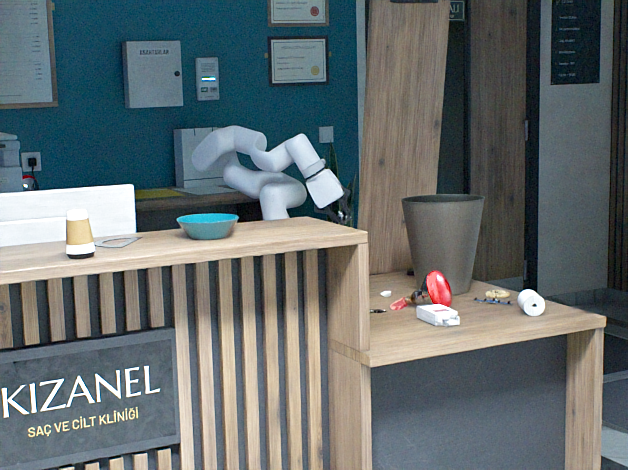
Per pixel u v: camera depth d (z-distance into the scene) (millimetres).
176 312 2725
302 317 2918
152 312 2696
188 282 2752
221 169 5187
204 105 5238
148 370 2711
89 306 2642
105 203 2852
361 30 5570
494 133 6050
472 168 6016
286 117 5446
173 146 5196
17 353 2554
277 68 5381
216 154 3717
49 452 2624
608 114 6401
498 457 3175
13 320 2562
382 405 2961
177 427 2770
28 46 4805
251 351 2838
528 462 3231
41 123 4894
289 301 2868
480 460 3146
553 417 3250
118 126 5059
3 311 2526
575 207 6388
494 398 3136
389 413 2976
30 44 4808
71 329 2630
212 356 2813
